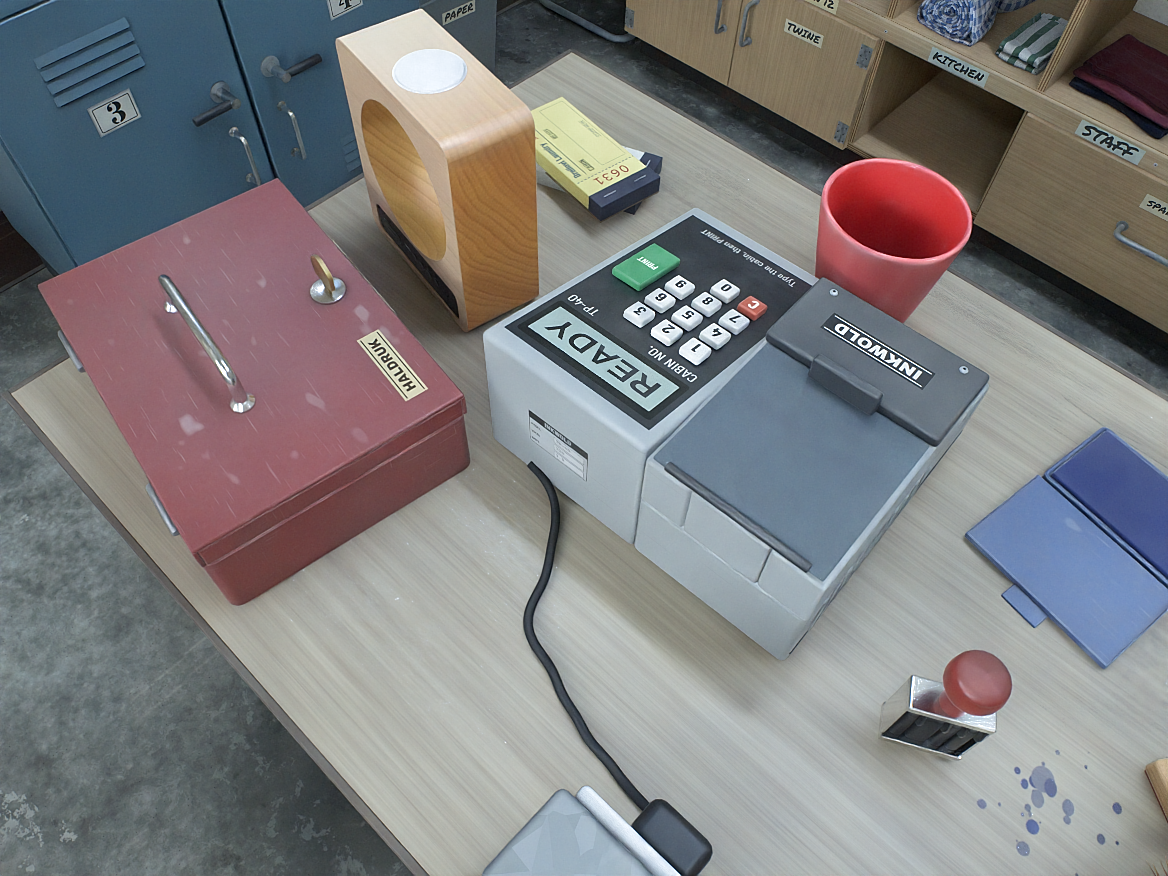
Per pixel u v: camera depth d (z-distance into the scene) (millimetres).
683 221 654
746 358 560
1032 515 603
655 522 540
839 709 535
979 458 638
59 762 1383
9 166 1411
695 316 569
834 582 475
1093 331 1932
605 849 372
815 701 538
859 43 1900
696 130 835
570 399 514
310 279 607
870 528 478
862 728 529
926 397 514
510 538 594
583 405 511
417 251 695
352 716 526
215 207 644
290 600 566
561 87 867
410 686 537
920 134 2124
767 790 508
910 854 491
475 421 646
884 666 551
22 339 1852
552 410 538
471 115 562
